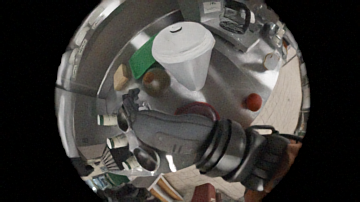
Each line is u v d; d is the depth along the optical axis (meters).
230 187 0.590
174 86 0.282
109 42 0.218
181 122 0.057
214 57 0.257
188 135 0.053
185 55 0.079
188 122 0.056
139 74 0.344
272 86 0.161
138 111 0.062
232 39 0.210
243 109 0.203
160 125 0.055
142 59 0.365
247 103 0.181
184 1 0.144
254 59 0.202
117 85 0.347
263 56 0.182
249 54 0.211
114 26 0.153
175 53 0.075
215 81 0.244
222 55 0.249
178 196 0.650
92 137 0.186
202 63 0.096
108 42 0.212
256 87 0.194
